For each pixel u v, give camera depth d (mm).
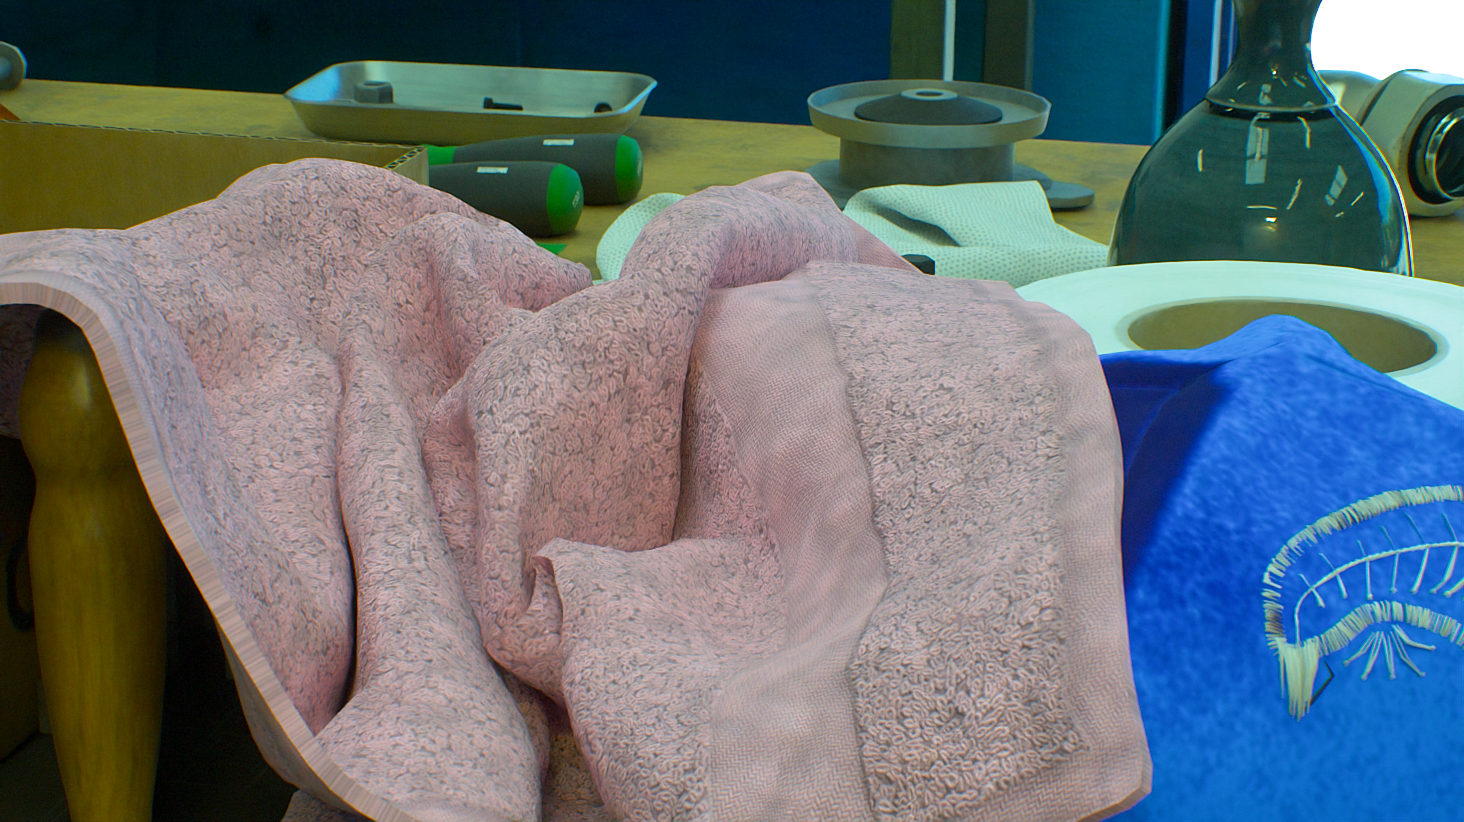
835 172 1365
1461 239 1286
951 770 483
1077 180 1390
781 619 559
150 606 533
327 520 605
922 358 584
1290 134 927
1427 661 502
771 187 802
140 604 531
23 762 613
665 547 583
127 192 866
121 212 869
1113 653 477
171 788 601
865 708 496
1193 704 486
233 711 640
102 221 871
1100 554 493
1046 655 484
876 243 796
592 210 1318
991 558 505
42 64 3549
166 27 3500
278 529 597
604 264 1150
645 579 559
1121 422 541
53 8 3524
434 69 1502
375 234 692
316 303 680
